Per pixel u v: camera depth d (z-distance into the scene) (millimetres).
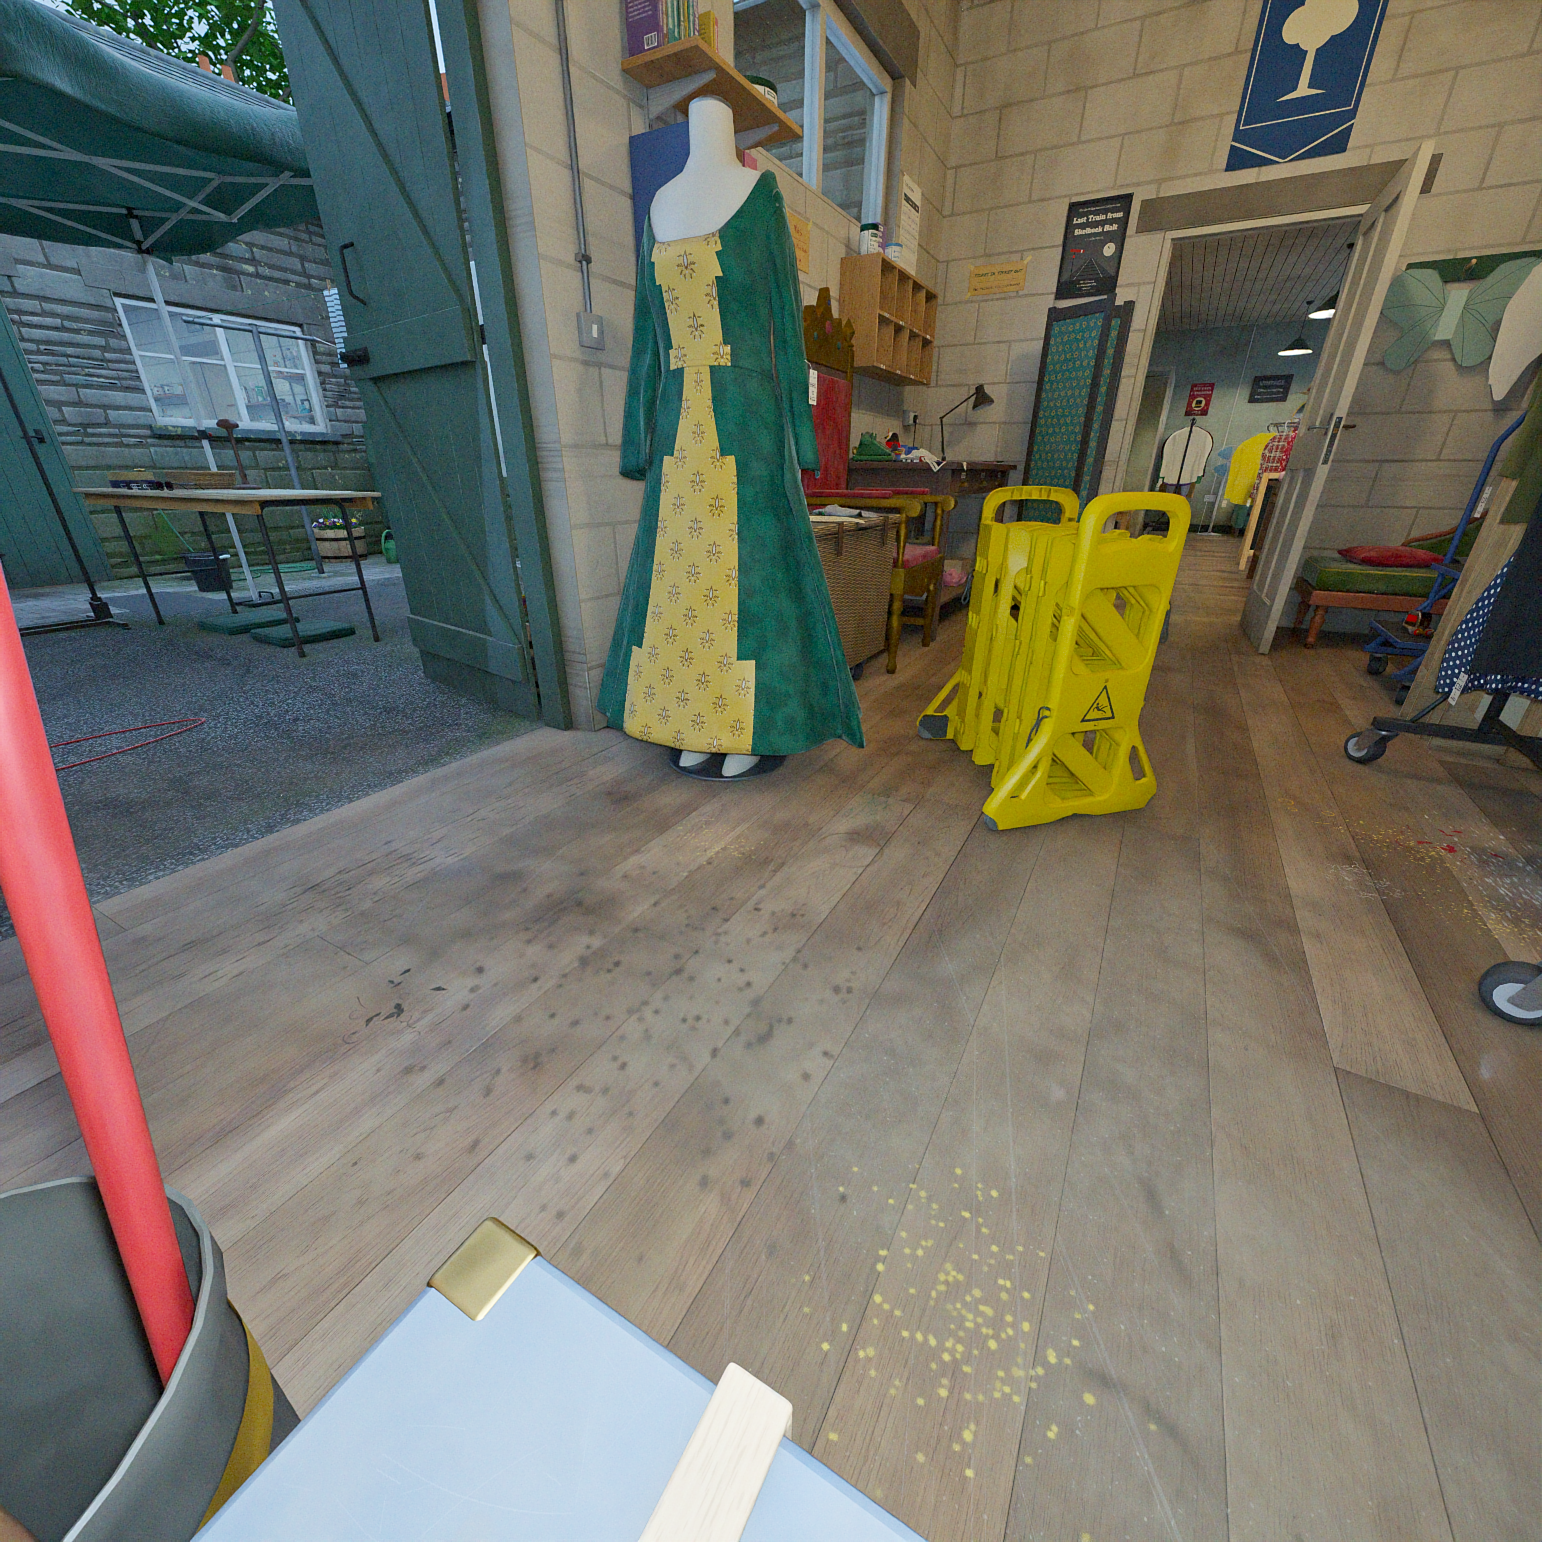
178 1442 286
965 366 4290
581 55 1740
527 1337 300
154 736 2272
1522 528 1993
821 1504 252
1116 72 3466
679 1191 848
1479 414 3293
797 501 1624
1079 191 3709
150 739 2247
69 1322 391
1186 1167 882
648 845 1630
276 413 5135
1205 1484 605
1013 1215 823
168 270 5280
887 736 2309
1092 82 3523
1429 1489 603
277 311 5937
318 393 6397
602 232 1916
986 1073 1017
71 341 4911
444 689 2773
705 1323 717
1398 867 1556
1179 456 9194
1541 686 1592
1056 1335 709
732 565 1703
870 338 3158
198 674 2956
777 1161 886
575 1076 1008
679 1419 275
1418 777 2019
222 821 1729
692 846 1627
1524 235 3027
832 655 1784
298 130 2569
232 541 6013
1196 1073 1020
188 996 1157
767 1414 271
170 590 4973
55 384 4892
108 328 5065
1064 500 1984
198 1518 303
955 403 4396
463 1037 1076
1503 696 1882
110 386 5140
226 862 1549
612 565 2236
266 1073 1010
